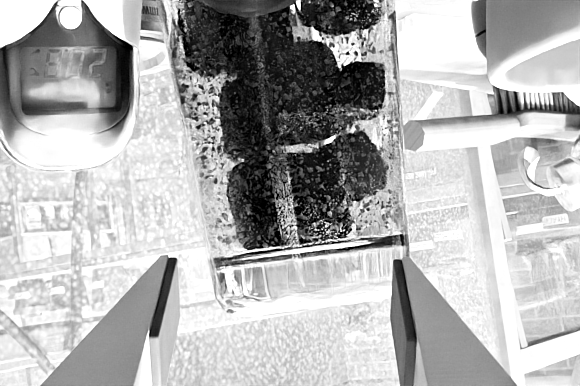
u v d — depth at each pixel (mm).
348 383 989
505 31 240
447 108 3954
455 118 693
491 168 988
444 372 177
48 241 7548
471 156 977
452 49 625
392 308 218
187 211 9395
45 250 7505
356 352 4883
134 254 2370
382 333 4789
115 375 175
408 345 189
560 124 767
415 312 196
